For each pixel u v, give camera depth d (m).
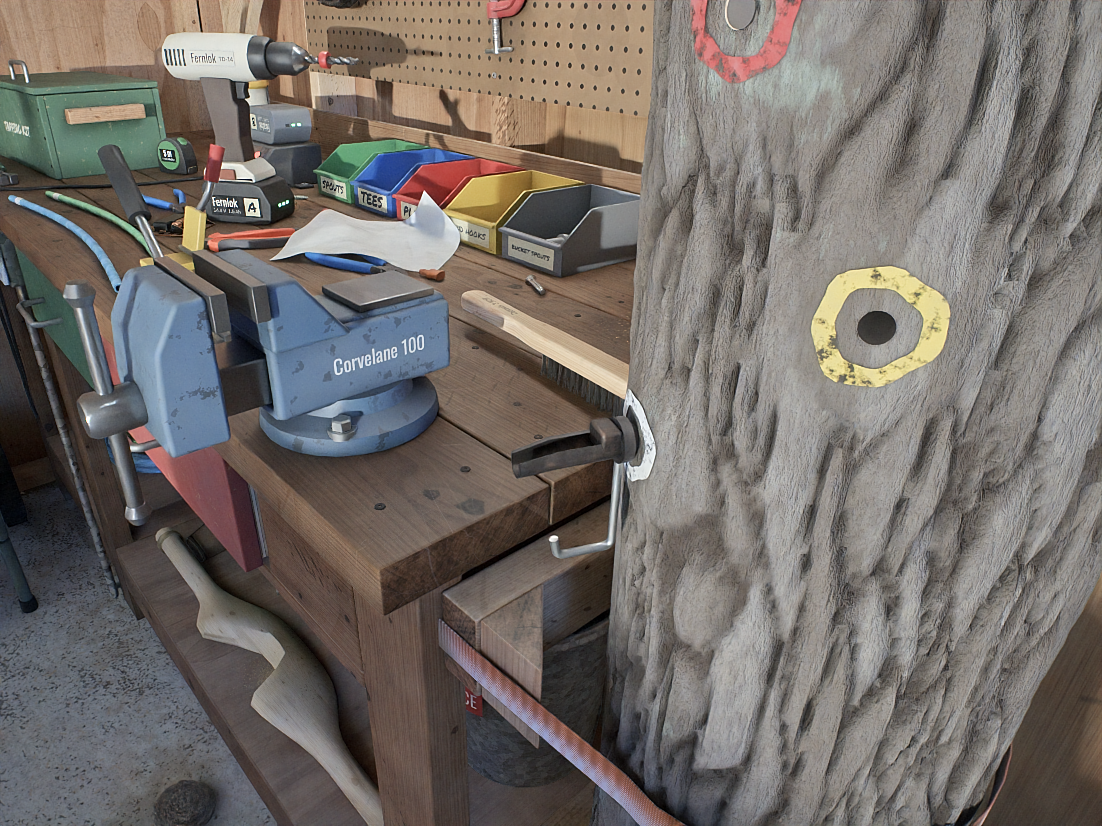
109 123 1.387
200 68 1.014
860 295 0.235
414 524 0.468
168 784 1.257
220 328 0.442
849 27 0.209
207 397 0.457
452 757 0.569
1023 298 0.231
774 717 0.326
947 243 0.223
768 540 0.290
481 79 1.173
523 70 1.101
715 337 0.270
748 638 0.313
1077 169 0.211
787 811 0.350
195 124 2.012
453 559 0.470
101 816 1.197
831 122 0.220
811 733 0.323
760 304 0.258
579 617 0.549
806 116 0.223
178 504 1.646
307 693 1.133
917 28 0.204
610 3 0.953
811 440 0.269
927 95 0.210
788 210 0.239
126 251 0.964
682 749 0.362
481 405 0.612
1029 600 0.295
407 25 1.267
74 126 1.345
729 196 0.253
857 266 0.232
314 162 1.346
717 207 0.257
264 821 1.208
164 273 0.472
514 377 0.661
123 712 1.384
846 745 0.324
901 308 0.233
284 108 1.303
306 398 0.518
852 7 0.207
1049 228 0.222
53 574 1.714
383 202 1.156
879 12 0.204
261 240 0.981
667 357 0.303
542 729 0.441
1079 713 0.877
